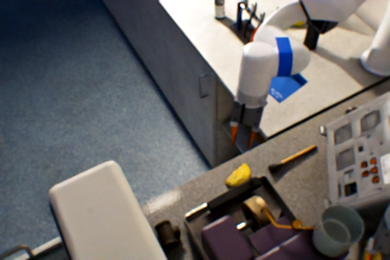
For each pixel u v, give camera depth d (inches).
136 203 27.32
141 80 101.73
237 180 44.35
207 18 60.92
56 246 33.00
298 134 48.30
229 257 33.20
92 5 119.56
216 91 61.81
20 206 82.95
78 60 106.60
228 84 53.23
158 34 75.41
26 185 85.70
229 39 58.13
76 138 92.22
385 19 48.00
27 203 83.28
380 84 52.30
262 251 33.19
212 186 44.74
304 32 58.41
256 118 37.38
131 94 99.19
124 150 89.89
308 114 49.95
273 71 33.00
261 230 34.22
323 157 46.36
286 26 36.42
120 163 87.99
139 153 89.29
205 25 60.04
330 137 44.14
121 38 110.89
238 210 42.42
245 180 44.54
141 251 25.09
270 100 51.43
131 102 97.73
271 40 34.16
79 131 93.32
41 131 93.71
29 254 32.34
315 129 48.62
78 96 99.43
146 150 89.68
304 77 53.45
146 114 95.47
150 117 94.91
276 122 49.42
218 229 34.61
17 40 111.94
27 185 85.70
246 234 40.90
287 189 44.21
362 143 39.93
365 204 36.59
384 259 39.52
